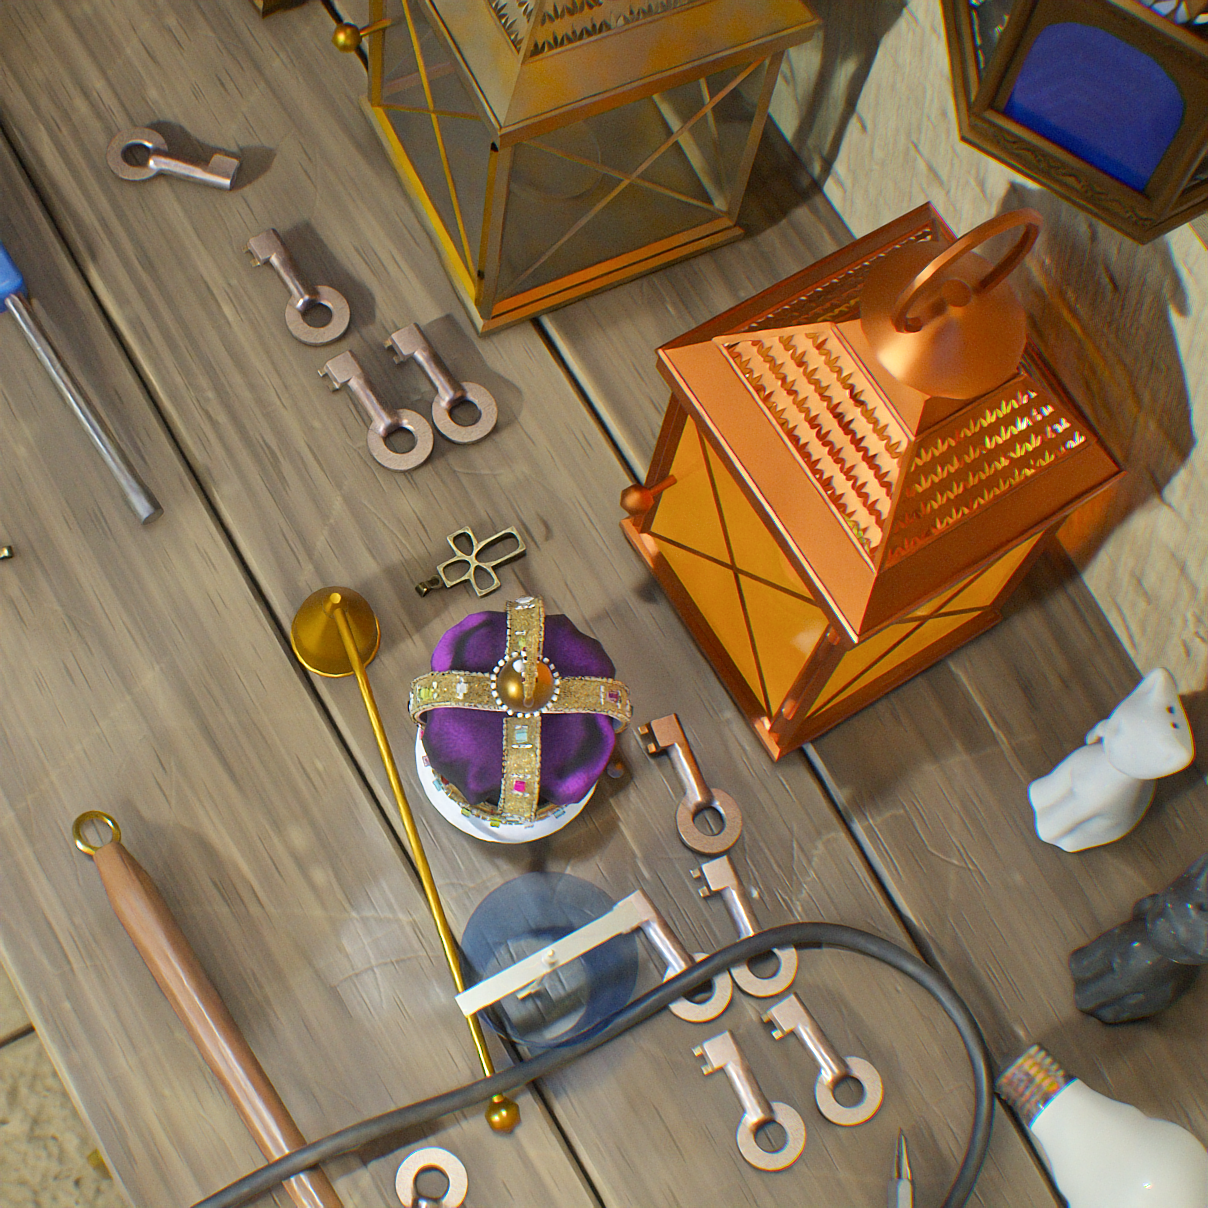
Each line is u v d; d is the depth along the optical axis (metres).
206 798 0.882
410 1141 0.835
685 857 0.870
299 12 1.005
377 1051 0.847
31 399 0.941
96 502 0.925
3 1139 1.661
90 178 0.977
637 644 0.900
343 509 0.922
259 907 0.867
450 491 0.924
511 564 0.912
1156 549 0.833
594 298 0.952
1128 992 0.804
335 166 0.976
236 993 0.856
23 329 0.938
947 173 0.856
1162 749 0.772
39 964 0.861
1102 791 0.817
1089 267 0.786
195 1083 0.844
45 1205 1.644
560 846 0.873
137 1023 0.852
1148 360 0.777
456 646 0.822
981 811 0.873
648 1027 0.848
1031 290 0.836
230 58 0.997
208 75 0.994
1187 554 0.812
